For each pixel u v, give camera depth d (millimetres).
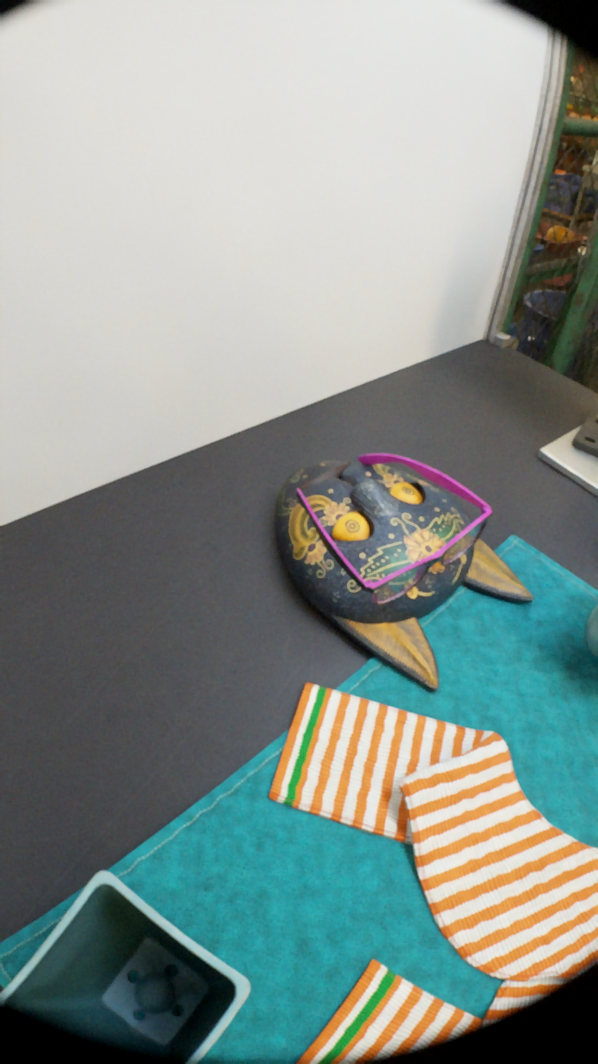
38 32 272
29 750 342
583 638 391
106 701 369
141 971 242
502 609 414
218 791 319
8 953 246
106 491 537
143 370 486
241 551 472
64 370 442
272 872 284
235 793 318
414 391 667
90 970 226
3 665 390
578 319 1243
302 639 404
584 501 511
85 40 292
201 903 272
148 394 506
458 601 422
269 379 584
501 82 488
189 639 406
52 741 347
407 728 342
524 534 480
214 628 413
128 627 415
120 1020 219
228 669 387
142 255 416
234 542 481
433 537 403
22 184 333
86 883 282
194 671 386
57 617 423
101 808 315
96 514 512
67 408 466
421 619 410
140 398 504
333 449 581
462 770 302
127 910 243
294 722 348
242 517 505
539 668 374
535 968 229
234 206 432
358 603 387
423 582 388
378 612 387
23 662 393
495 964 237
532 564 448
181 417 547
